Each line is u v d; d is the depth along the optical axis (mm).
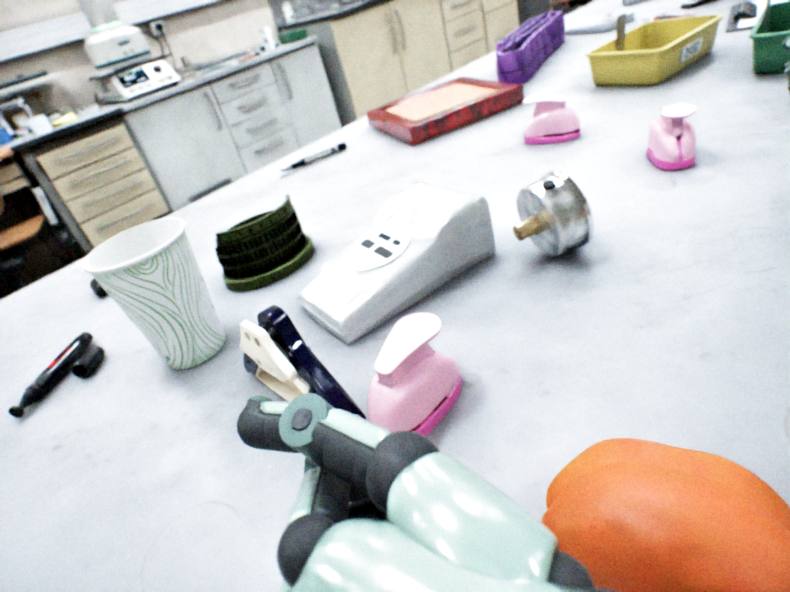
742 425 251
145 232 417
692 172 479
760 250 359
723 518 149
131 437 363
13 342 547
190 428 355
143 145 2494
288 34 2936
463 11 3718
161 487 315
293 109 3017
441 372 295
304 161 814
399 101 909
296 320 438
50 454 370
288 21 3336
